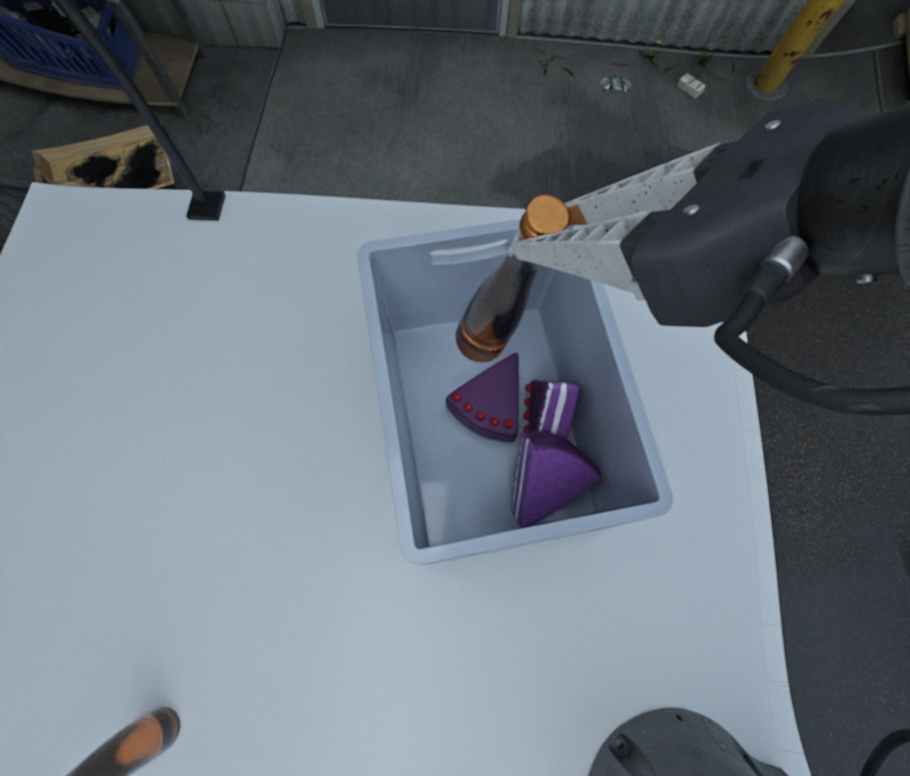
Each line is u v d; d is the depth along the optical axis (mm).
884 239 148
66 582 695
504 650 683
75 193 920
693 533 740
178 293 853
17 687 656
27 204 908
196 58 2227
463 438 777
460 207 925
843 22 2370
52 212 904
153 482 746
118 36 2002
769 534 744
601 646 687
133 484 745
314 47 2259
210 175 2002
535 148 2082
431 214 918
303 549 720
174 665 665
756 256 171
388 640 684
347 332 836
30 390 789
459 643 685
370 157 2047
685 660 682
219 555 715
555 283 759
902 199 136
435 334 836
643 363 829
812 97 2231
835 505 1617
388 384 573
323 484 751
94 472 749
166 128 2084
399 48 2265
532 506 686
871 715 1424
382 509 741
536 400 716
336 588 704
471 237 646
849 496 1628
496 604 702
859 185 148
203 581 702
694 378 822
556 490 685
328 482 753
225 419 781
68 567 702
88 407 782
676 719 630
